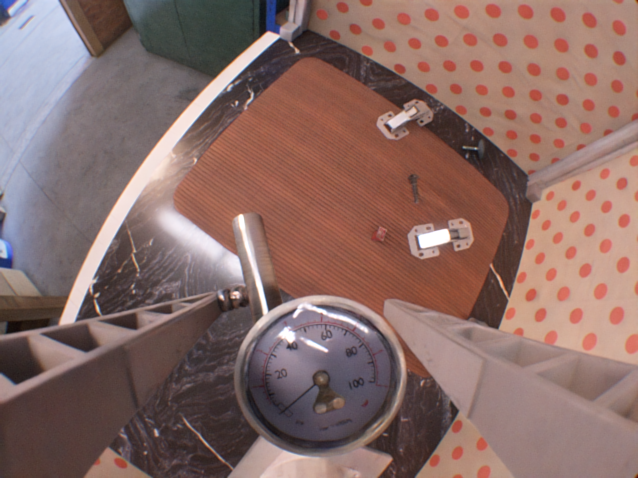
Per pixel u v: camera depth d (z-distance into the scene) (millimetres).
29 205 921
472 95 398
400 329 88
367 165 402
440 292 385
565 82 246
